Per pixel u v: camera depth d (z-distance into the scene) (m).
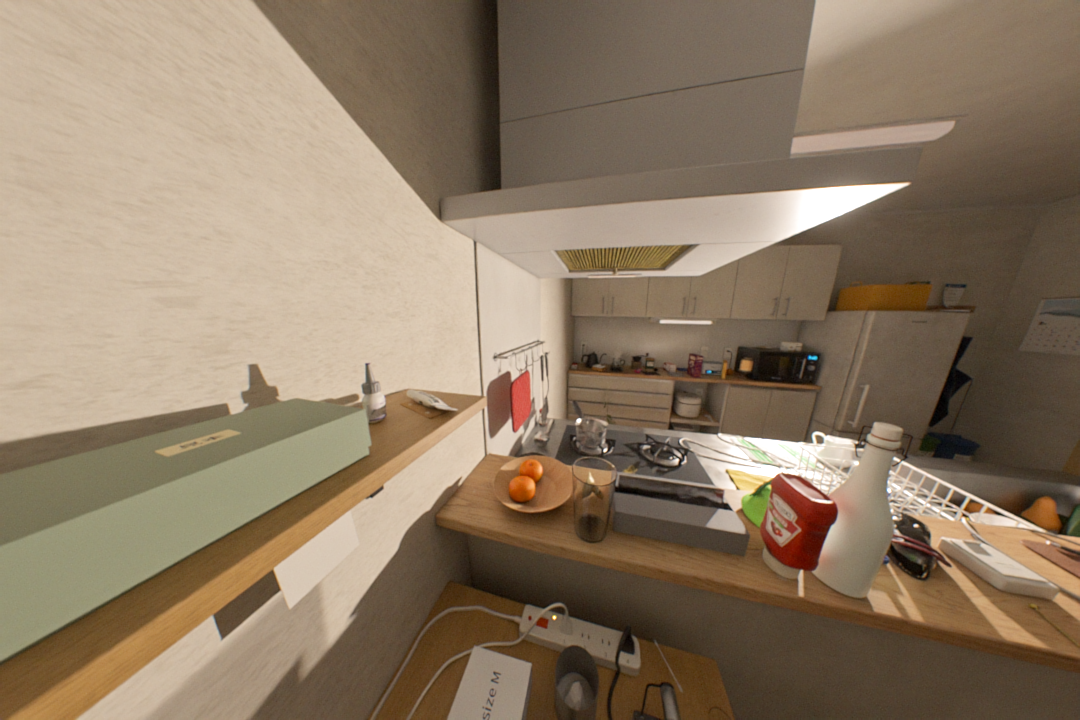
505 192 0.417
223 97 0.188
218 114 0.186
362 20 0.288
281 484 0.149
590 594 0.566
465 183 0.533
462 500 0.534
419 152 0.397
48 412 0.132
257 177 0.212
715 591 0.372
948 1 0.622
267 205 0.220
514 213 0.423
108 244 0.147
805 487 0.354
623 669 0.402
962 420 2.016
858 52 0.762
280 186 0.228
